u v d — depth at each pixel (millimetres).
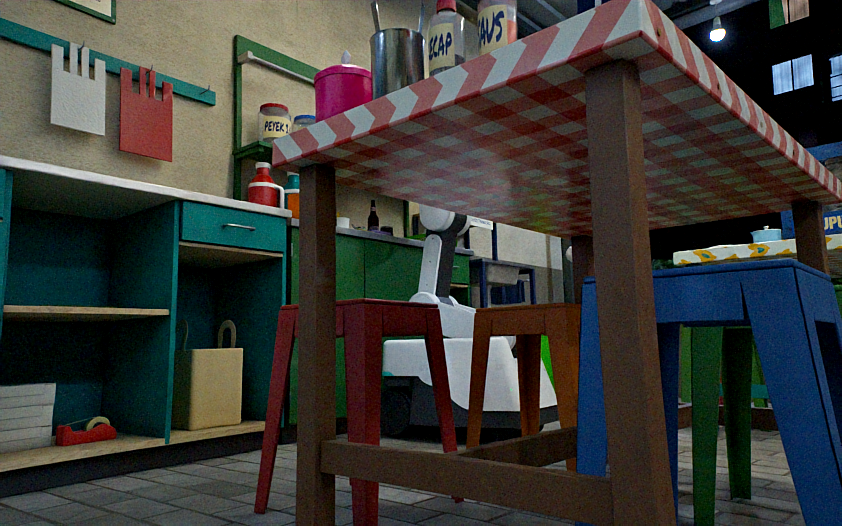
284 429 2386
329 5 3372
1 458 1742
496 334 1643
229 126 2818
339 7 3428
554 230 1854
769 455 2076
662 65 781
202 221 2114
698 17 4497
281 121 2793
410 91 938
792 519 1327
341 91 1133
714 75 896
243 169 2847
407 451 952
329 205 1151
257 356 2414
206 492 1612
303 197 1152
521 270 3748
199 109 2717
